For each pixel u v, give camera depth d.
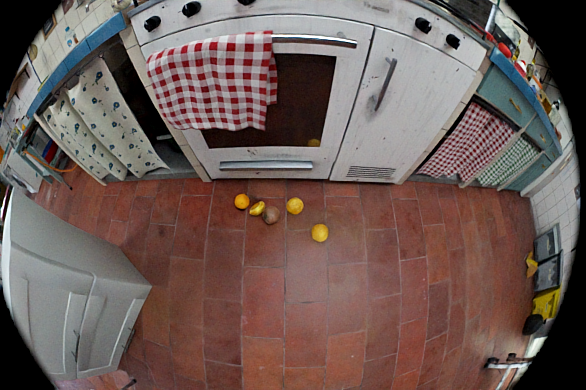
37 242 0.191
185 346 0.641
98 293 0.415
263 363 0.628
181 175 0.947
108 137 0.558
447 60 0.280
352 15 0.258
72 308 0.278
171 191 0.948
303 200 0.921
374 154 0.704
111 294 0.484
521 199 0.894
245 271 0.797
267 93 0.441
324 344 0.662
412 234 0.842
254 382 0.583
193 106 0.424
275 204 0.915
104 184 0.958
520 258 0.670
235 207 0.911
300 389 0.566
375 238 0.843
